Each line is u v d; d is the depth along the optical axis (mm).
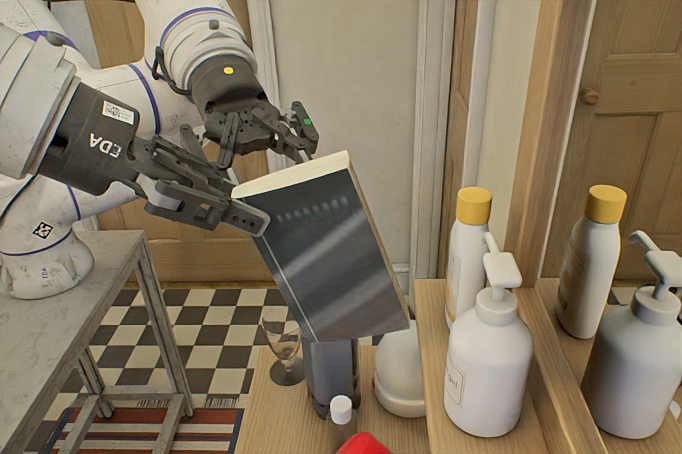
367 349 911
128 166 375
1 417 906
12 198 1075
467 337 423
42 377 981
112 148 368
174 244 2345
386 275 462
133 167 376
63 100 350
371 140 1954
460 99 1512
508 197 665
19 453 895
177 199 371
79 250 1239
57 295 1190
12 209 1085
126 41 1885
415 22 1726
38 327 1100
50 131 346
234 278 2436
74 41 1026
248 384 1924
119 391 1732
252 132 540
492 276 388
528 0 572
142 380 1959
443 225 1876
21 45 341
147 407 1846
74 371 2010
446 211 1807
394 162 1999
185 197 373
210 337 2142
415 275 2104
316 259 462
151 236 2339
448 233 1827
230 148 518
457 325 439
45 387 969
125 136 373
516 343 414
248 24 1827
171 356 1626
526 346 418
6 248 1133
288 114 574
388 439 757
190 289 2419
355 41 1765
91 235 1406
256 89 555
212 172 462
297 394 833
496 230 731
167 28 570
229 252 2357
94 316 1155
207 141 772
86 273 1243
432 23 1583
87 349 1651
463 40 1489
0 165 348
